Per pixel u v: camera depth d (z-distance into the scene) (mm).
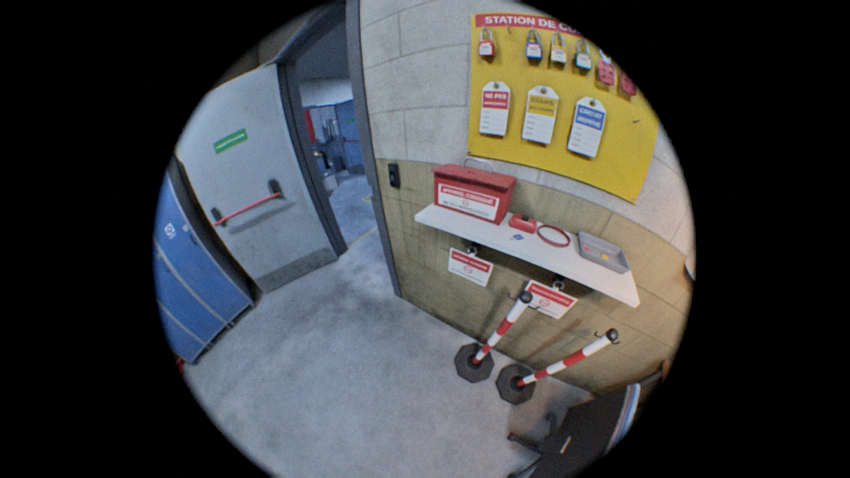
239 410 658
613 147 257
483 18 208
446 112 469
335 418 824
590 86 204
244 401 736
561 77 235
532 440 661
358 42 393
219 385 739
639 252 329
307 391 935
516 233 466
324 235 1708
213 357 917
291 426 716
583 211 405
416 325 1365
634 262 353
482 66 320
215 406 561
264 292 1601
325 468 540
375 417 857
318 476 476
